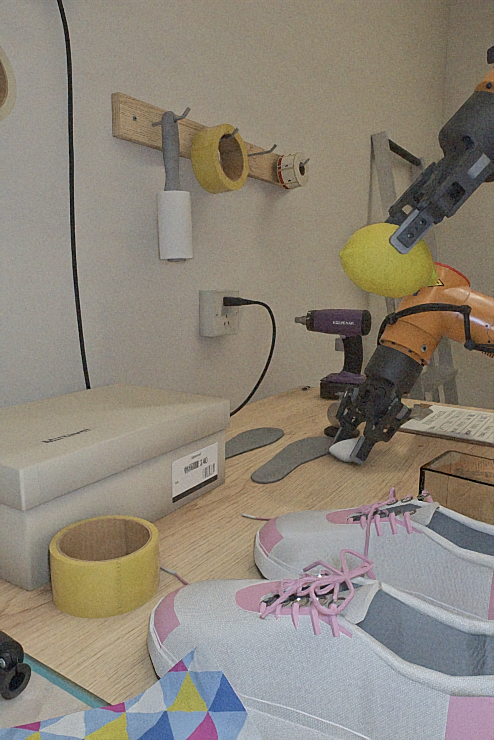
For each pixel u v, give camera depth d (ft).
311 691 0.972
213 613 1.123
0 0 2.093
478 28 7.172
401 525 1.365
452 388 6.644
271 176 3.779
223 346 3.589
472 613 1.284
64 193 2.424
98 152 2.562
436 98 7.213
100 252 2.631
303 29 4.073
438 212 1.593
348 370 3.918
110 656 1.267
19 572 1.530
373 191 5.608
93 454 1.654
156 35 2.805
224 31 3.276
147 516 1.920
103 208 2.620
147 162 2.839
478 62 7.225
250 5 3.474
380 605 1.087
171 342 3.141
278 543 1.533
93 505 1.693
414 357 2.585
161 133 2.691
